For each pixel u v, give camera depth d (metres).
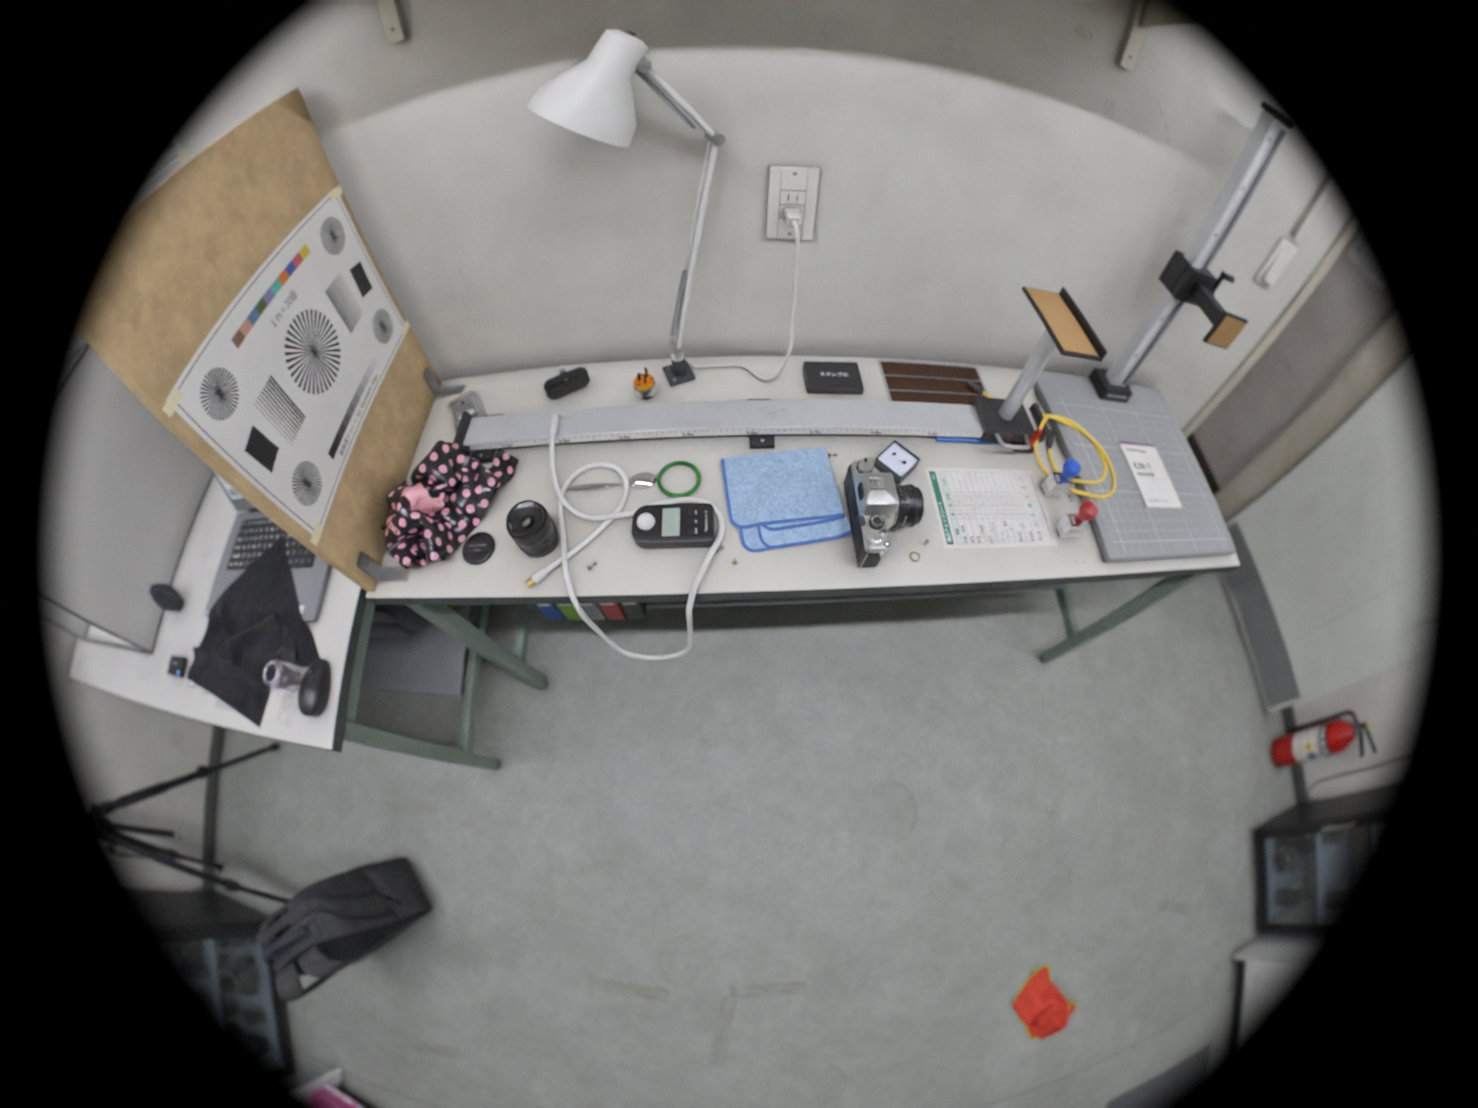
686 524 0.711
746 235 0.684
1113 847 1.157
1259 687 1.342
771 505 0.742
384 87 0.383
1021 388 0.721
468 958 1.021
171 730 0.976
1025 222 0.630
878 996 1.013
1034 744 1.319
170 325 0.269
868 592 0.711
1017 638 1.468
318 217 0.454
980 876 1.155
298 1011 0.825
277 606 0.702
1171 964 0.942
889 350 0.901
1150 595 0.954
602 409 0.795
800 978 1.045
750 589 0.693
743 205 0.637
